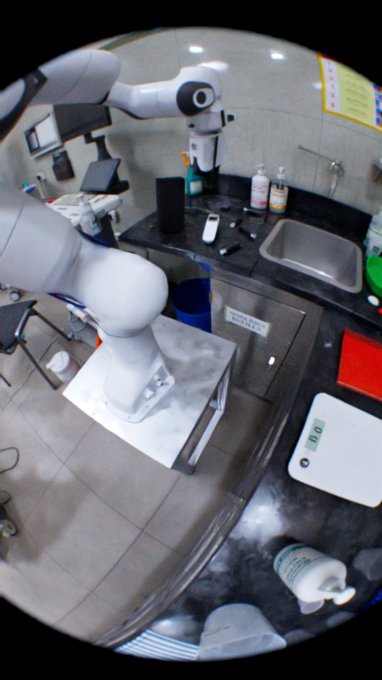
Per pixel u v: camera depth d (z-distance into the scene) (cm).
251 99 50.2
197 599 20.5
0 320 115.4
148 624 16.0
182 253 67.4
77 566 72.0
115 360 50.3
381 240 57.2
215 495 98.2
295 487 31.1
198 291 138.7
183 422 54.3
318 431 34.5
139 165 101.9
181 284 130.6
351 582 16.3
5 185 13.6
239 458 108.2
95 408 57.5
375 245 56.5
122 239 76.7
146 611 33.5
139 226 79.0
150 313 30.9
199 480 103.3
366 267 56.0
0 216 13.7
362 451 30.9
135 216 136.8
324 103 37.0
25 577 55.8
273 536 26.7
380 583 12.0
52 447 114.7
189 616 17.8
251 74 38.7
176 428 53.5
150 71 47.4
